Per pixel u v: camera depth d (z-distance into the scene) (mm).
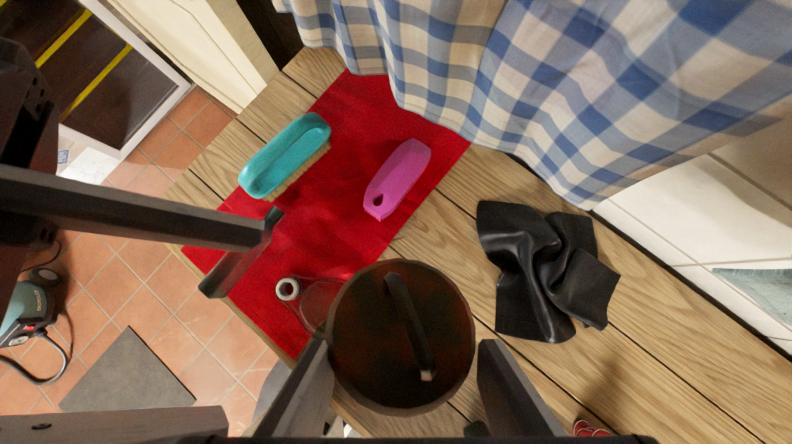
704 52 119
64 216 73
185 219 87
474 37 211
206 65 905
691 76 129
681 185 316
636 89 152
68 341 1316
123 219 79
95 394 1263
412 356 116
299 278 455
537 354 420
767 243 299
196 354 1279
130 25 1619
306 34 339
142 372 1271
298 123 417
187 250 473
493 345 116
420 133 490
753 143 237
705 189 300
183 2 497
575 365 415
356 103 505
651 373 408
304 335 440
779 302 209
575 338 422
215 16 454
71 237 1407
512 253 443
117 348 1295
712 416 394
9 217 71
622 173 209
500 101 244
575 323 425
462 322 123
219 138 507
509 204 459
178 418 89
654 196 354
